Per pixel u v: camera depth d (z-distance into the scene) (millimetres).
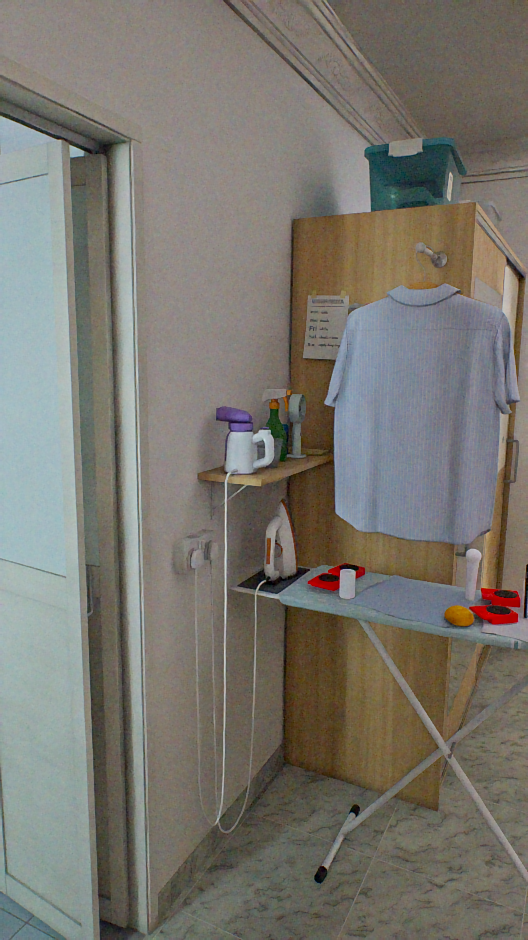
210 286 1752
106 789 1702
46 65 1189
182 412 1684
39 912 1768
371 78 2459
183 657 1794
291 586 1934
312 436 2242
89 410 1536
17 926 1769
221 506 1910
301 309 2191
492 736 2692
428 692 2188
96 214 1437
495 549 3417
